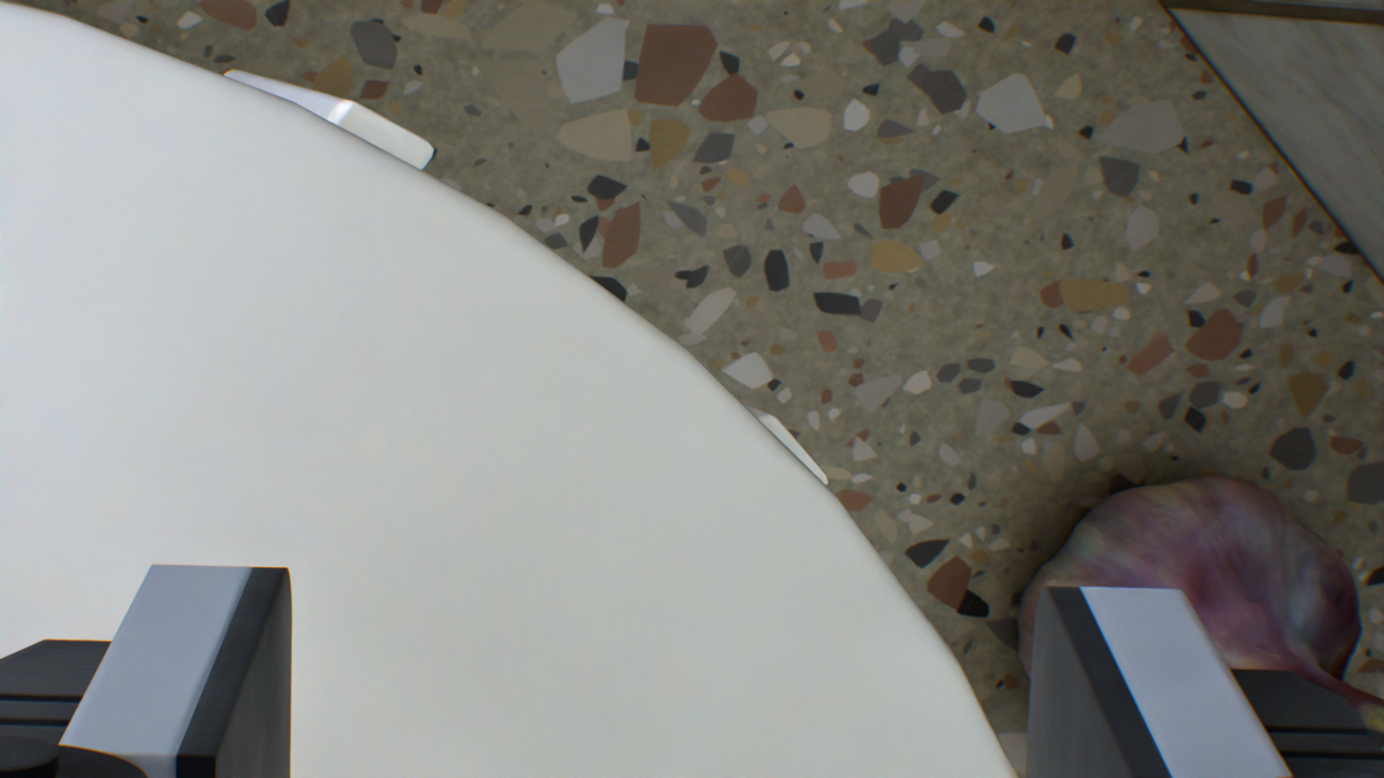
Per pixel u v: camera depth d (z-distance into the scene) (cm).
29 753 15.0
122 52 24.0
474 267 24.3
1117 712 16.6
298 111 24.4
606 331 24.8
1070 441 62.0
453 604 22.5
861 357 60.8
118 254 22.8
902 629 25.6
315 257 23.6
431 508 22.8
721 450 25.0
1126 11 61.0
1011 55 60.6
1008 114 60.8
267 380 22.7
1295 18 56.5
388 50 58.1
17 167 22.9
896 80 60.2
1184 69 61.4
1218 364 62.4
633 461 24.2
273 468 22.3
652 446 24.5
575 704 22.7
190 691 16.7
